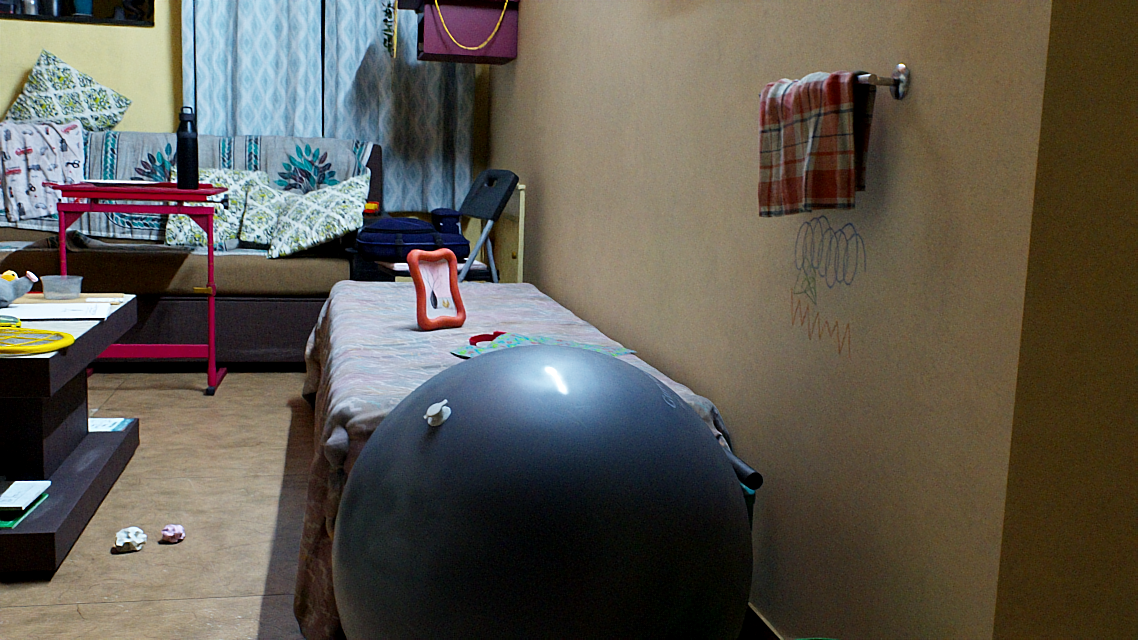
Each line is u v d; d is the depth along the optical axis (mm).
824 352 1607
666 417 1399
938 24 1308
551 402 1350
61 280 3636
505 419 1333
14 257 3898
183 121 3796
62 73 4553
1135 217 1157
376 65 4902
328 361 2372
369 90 4935
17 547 2075
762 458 1835
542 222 3763
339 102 4830
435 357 2275
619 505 1284
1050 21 1104
